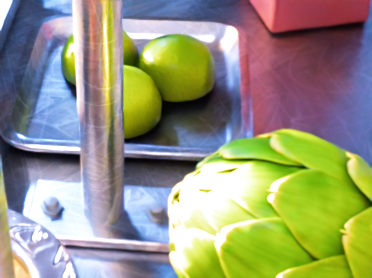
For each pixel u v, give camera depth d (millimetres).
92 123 381
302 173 308
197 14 603
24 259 277
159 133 484
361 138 471
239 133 464
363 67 533
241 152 326
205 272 312
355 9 569
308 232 293
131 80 476
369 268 291
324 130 480
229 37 556
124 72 481
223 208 310
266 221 298
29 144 463
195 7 612
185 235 321
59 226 417
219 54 552
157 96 483
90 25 352
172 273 394
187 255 318
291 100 507
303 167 317
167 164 463
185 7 612
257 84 524
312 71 532
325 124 484
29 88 523
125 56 516
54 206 425
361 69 531
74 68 518
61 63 531
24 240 284
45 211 425
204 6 612
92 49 359
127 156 454
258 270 297
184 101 509
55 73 544
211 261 309
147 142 477
